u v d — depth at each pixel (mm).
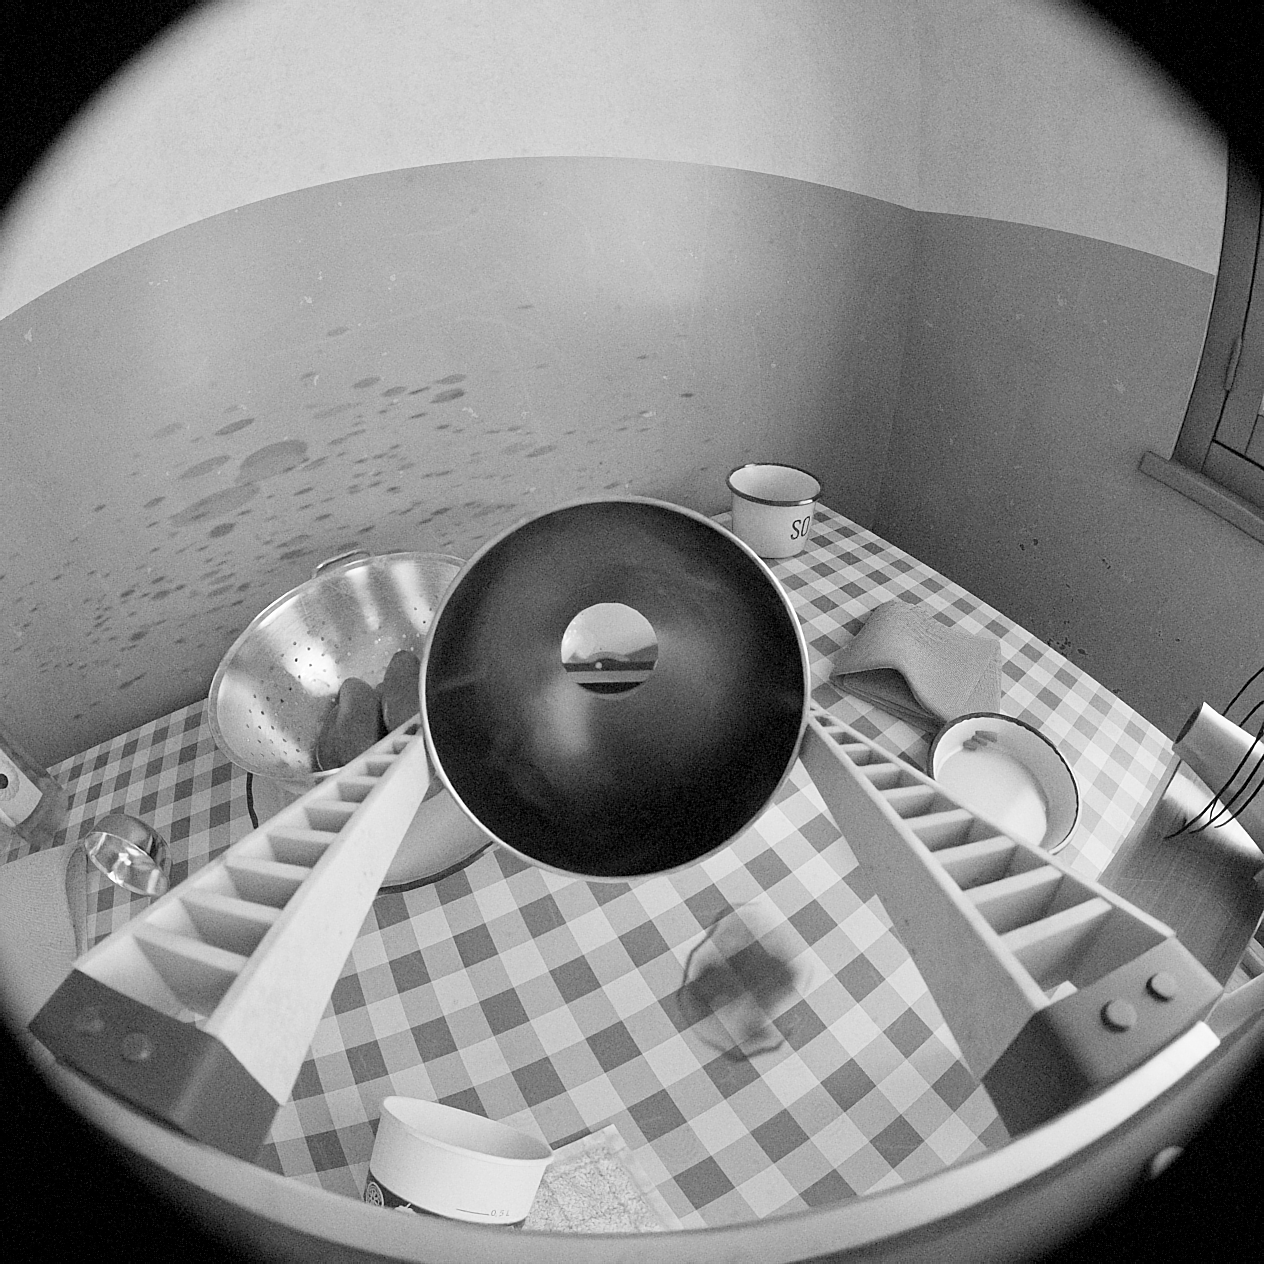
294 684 391
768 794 118
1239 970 283
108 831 240
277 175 285
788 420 760
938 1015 233
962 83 434
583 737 204
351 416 455
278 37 195
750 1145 189
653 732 204
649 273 527
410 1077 217
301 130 270
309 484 467
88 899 258
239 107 223
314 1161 159
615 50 343
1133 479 525
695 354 619
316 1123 180
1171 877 172
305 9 187
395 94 290
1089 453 577
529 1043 242
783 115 462
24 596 310
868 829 84
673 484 718
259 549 468
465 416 521
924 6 377
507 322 486
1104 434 544
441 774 110
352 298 392
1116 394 503
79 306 236
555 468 613
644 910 312
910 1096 196
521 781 144
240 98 217
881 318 737
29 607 318
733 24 359
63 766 367
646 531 137
